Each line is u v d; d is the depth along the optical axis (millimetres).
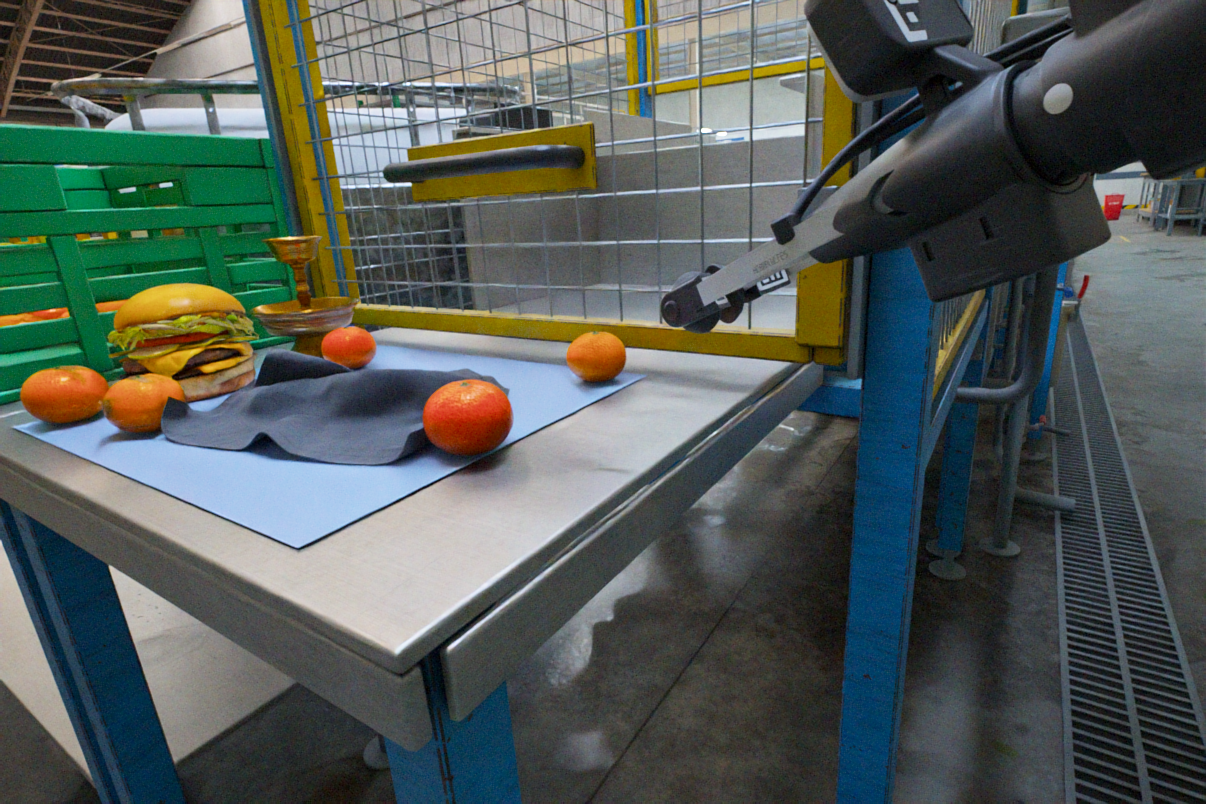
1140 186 14172
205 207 747
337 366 525
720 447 469
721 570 1565
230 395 558
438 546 309
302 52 777
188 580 332
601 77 22730
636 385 563
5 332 614
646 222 1209
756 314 868
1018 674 1182
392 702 246
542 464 401
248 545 321
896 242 258
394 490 371
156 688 911
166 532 339
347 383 495
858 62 234
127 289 694
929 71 235
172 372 565
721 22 16133
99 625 618
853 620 589
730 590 1483
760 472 2106
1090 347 3408
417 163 636
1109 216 13078
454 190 689
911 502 530
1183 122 174
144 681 658
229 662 956
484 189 666
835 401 775
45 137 620
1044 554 1556
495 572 285
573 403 516
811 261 368
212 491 384
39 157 618
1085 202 219
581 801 979
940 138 222
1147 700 1104
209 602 324
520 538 313
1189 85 168
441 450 430
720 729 1097
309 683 284
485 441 398
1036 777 976
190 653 982
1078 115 189
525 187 636
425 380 506
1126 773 972
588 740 1090
